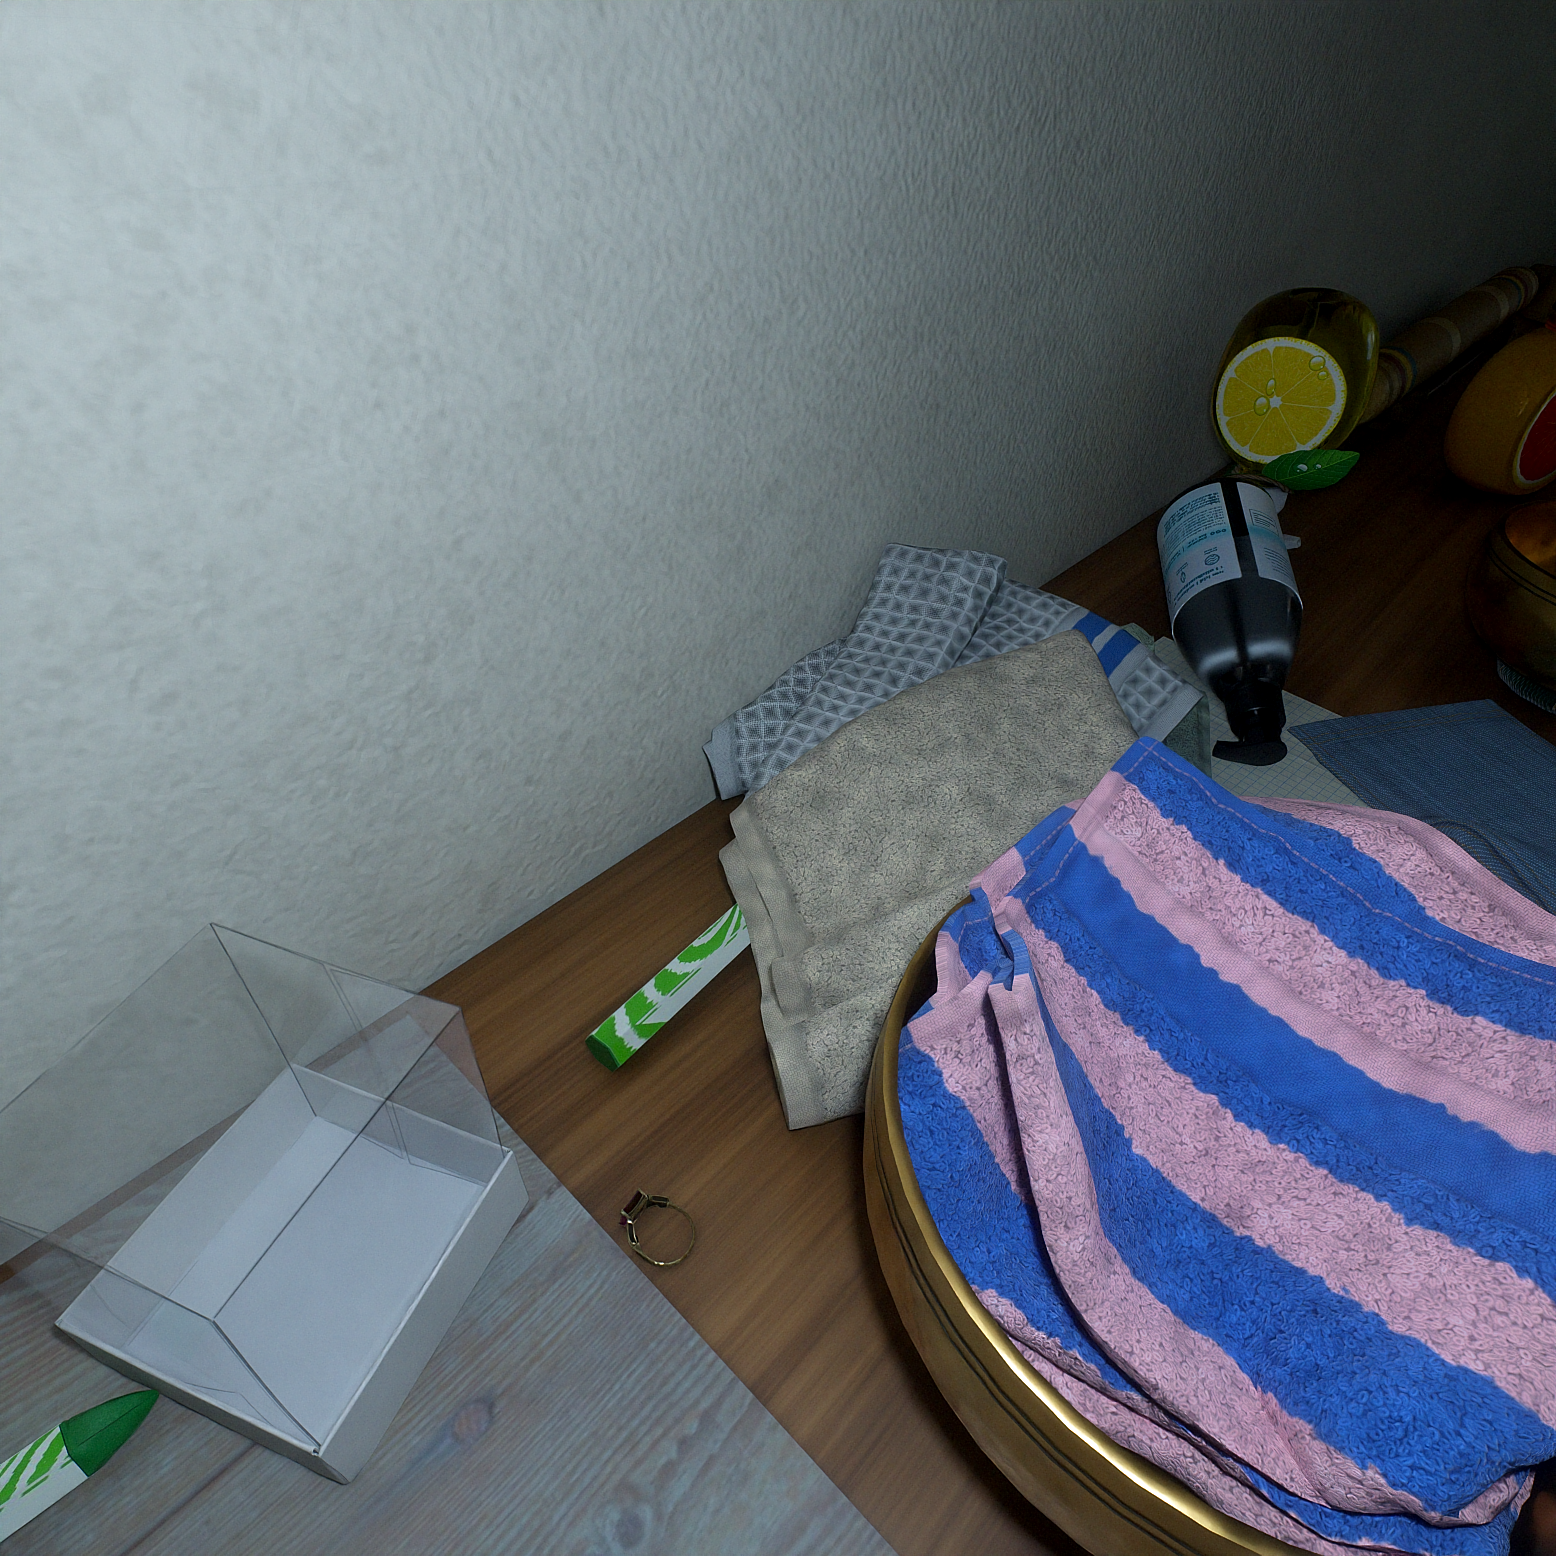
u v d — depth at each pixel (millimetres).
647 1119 335
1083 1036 271
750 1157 325
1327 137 651
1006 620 480
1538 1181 224
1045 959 277
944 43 358
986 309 454
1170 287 582
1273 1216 250
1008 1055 229
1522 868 395
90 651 241
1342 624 597
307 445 256
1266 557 517
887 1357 279
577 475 325
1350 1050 266
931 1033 251
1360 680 550
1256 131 572
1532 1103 233
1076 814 293
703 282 327
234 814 289
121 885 274
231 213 221
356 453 267
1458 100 815
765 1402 269
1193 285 604
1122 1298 235
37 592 227
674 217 307
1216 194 571
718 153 308
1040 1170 229
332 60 222
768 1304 289
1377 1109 256
